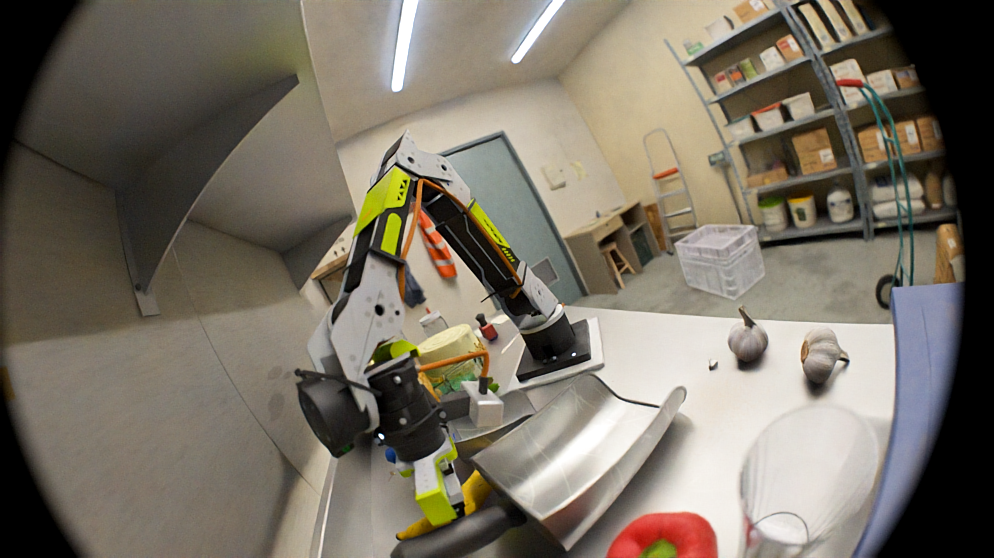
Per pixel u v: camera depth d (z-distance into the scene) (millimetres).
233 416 227
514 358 643
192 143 177
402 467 241
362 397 215
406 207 325
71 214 68
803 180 1171
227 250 401
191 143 177
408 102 2496
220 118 186
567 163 3272
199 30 91
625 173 3323
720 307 1606
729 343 269
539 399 448
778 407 170
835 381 127
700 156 2299
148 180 159
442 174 399
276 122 261
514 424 360
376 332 246
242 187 331
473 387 306
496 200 3028
